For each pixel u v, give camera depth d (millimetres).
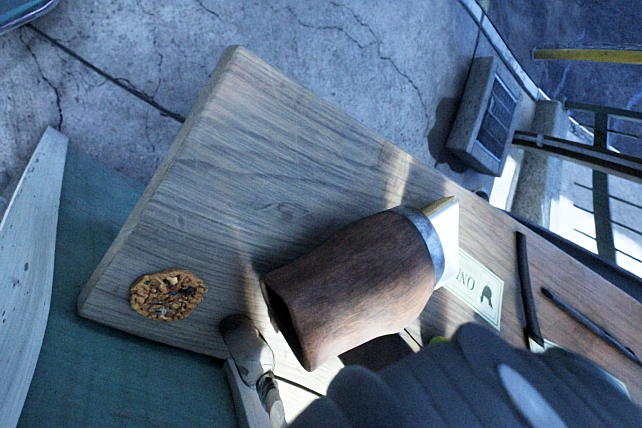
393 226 300
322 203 374
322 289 255
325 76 1442
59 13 1188
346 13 1504
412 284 252
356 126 397
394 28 1577
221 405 272
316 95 386
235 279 335
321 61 1443
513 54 1950
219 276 331
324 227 372
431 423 58
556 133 1855
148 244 317
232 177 349
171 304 300
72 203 644
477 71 1681
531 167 1849
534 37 2088
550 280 495
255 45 1371
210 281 327
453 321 422
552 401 64
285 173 366
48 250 382
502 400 62
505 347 68
